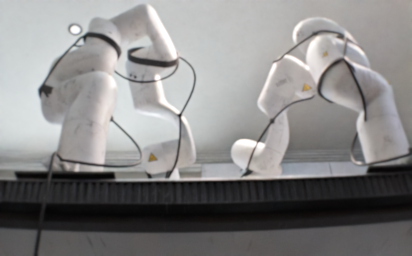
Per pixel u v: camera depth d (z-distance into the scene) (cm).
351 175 76.1
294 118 311.8
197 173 337.7
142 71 127.7
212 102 299.1
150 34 122.6
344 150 338.1
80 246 88.5
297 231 85.5
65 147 89.2
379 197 73.6
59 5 240.8
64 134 91.9
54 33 254.6
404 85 290.4
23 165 334.7
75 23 250.1
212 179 80.9
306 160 340.7
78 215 75.7
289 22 253.9
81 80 100.7
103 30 113.6
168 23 253.1
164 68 128.1
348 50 108.5
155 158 121.9
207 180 75.6
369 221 77.4
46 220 74.9
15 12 242.0
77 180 75.3
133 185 75.3
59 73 108.6
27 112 301.2
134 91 127.6
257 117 310.3
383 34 259.6
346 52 108.0
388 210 76.2
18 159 334.7
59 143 91.6
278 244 89.1
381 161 86.2
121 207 73.3
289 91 132.1
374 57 272.8
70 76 108.8
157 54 126.2
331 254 93.8
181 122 125.5
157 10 246.5
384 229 87.1
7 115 302.8
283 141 127.2
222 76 282.9
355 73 98.9
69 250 89.9
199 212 74.7
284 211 76.6
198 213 74.9
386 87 101.2
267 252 91.5
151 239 86.2
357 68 100.1
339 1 243.1
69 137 90.6
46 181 71.8
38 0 237.4
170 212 74.5
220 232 84.6
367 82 99.8
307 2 244.0
